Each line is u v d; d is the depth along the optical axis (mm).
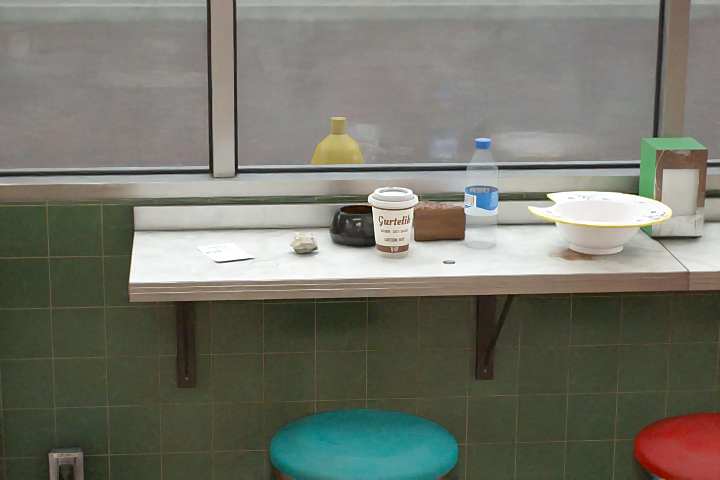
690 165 3395
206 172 3543
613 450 3711
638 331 3646
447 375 3627
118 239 3479
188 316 3526
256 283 3135
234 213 3471
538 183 3546
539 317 3615
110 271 3494
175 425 3594
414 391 3629
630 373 3669
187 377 3559
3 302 3488
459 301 3587
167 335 3542
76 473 3555
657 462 3040
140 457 3605
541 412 3671
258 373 3583
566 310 3617
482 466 3690
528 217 3537
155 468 3615
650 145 3424
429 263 3250
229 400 3592
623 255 3318
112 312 3517
